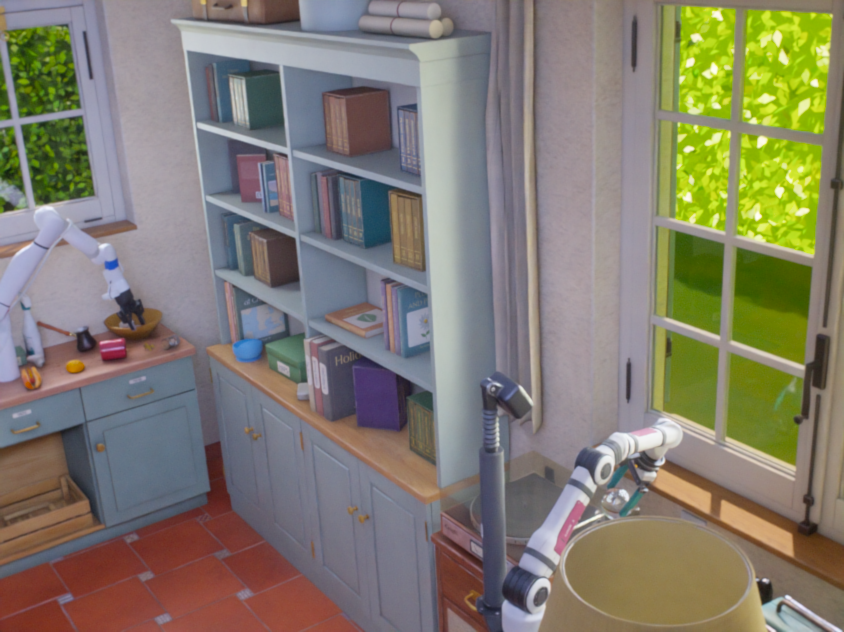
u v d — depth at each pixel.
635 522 1.554
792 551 2.474
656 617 1.673
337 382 3.657
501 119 2.858
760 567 2.595
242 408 4.250
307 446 3.812
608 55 2.667
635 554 1.594
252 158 3.978
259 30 3.386
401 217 3.150
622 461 2.484
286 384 4.007
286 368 4.041
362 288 3.805
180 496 4.581
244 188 4.025
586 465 2.270
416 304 3.306
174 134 4.604
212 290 4.913
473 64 2.869
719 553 1.517
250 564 4.274
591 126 2.707
